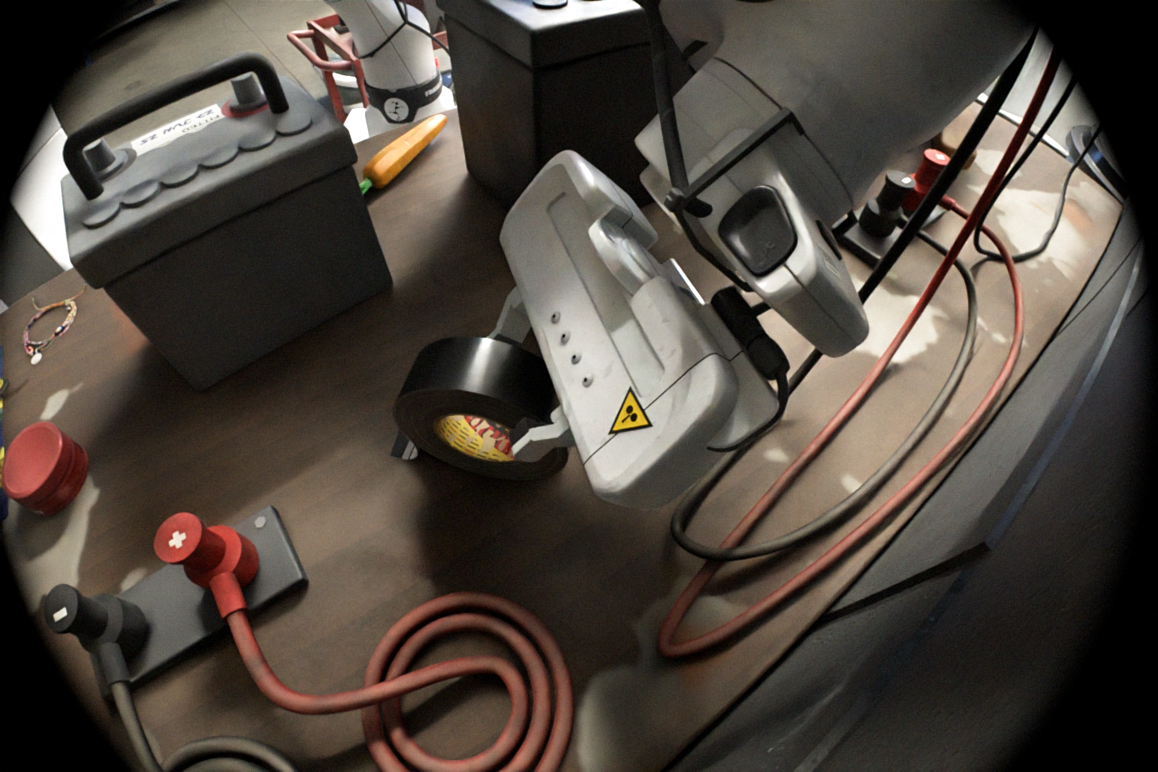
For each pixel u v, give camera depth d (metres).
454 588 0.311
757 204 0.170
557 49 0.340
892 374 0.411
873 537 0.332
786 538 0.320
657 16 0.194
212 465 0.354
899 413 0.389
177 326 0.339
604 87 0.390
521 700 0.268
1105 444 0.149
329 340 0.422
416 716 0.270
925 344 0.430
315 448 0.364
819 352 0.364
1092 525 0.117
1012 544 0.160
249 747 0.247
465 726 0.268
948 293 0.468
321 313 0.422
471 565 0.320
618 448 0.204
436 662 0.287
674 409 0.190
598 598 0.310
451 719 0.270
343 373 0.403
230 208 0.312
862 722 0.148
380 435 0.372
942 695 0.116
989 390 0.403
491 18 0.354
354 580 0.312
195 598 0.289
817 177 0.179
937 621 0.169
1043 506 0.162
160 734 0.252
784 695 0.230
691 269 0.477
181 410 0.380
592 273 0.248
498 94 0.411
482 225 0.509
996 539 0.185
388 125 0.775
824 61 0.165
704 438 0.190
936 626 0.166
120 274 0.287
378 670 0.275
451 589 0.311
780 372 0.182
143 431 0.368
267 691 0.239
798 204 0.166
